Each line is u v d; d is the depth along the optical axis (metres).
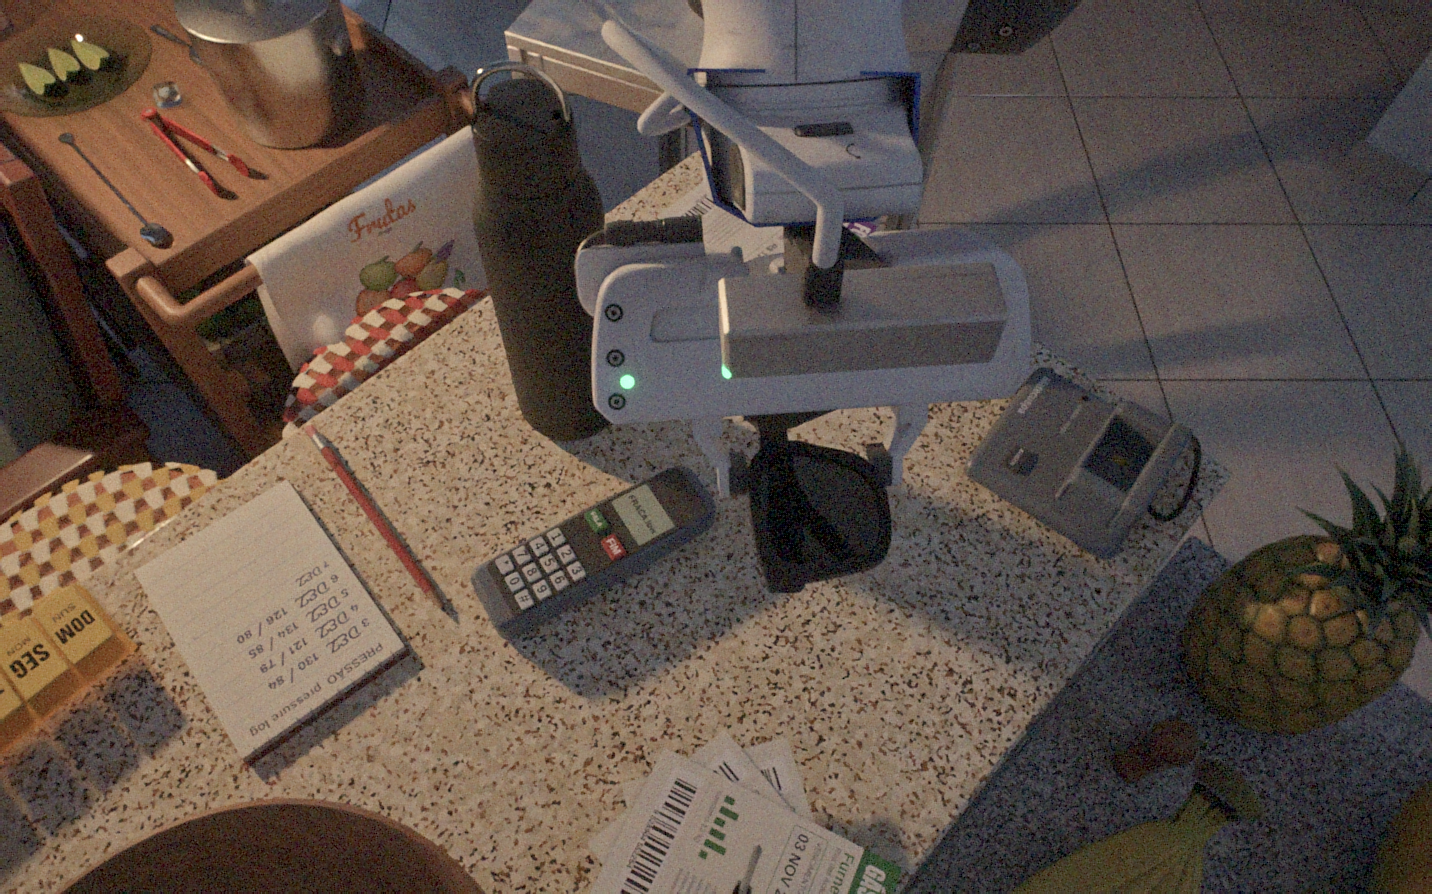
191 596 0.614
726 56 0.388
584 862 0.543
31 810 0.554
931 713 0.588
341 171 1.098
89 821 0.551
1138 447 0.661
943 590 0.630
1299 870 0.666
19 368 1.074
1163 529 0.655
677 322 0.441
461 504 0.659
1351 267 2.102
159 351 1.650
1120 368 1.953
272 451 0.679
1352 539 0.555
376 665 0.593
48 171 1.114
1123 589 0.632
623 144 2.275
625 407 0.453
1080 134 2.314
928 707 0.590
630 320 0.437
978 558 0.642
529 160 0.476
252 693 0.583
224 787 0.561
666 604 0.623
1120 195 2.208
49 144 1.137
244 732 0.570
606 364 0.444
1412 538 0.512
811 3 0.368
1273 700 0.645
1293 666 0.609
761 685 0.596
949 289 0.316
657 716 0.585
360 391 0.706
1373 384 1.942
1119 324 2.012
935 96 1.278
